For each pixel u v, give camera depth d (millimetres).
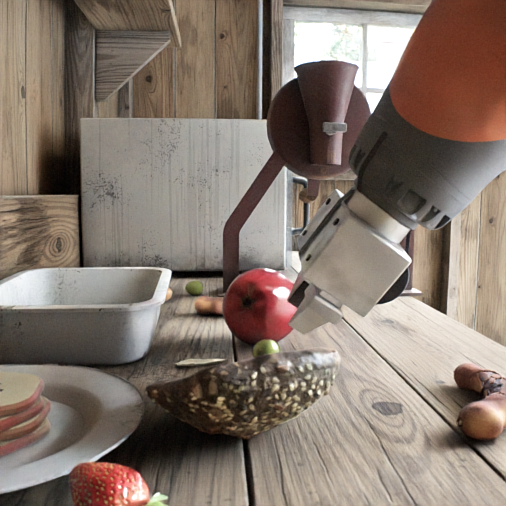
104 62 1053
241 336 486
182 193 902
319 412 351
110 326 430
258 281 483
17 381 312
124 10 932
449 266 1771
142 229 902
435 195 355
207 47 1684
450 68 327
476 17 316
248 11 1684
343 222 367
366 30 1736
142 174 893
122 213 896
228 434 292
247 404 274
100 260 901
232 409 272
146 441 307
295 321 409
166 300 718
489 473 265
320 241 390
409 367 445
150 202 899
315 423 334
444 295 1809
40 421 292
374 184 367
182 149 895
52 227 748
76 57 1037
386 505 240
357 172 381
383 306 693
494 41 310
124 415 304
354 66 683
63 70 1032
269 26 1695
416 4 1669
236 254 751
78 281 629
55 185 994
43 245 707
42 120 912
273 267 930
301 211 1767
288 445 303
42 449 281
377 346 509
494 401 315
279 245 927
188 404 275
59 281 626
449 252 1769
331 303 389
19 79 796
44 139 925
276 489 256
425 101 339
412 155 348
